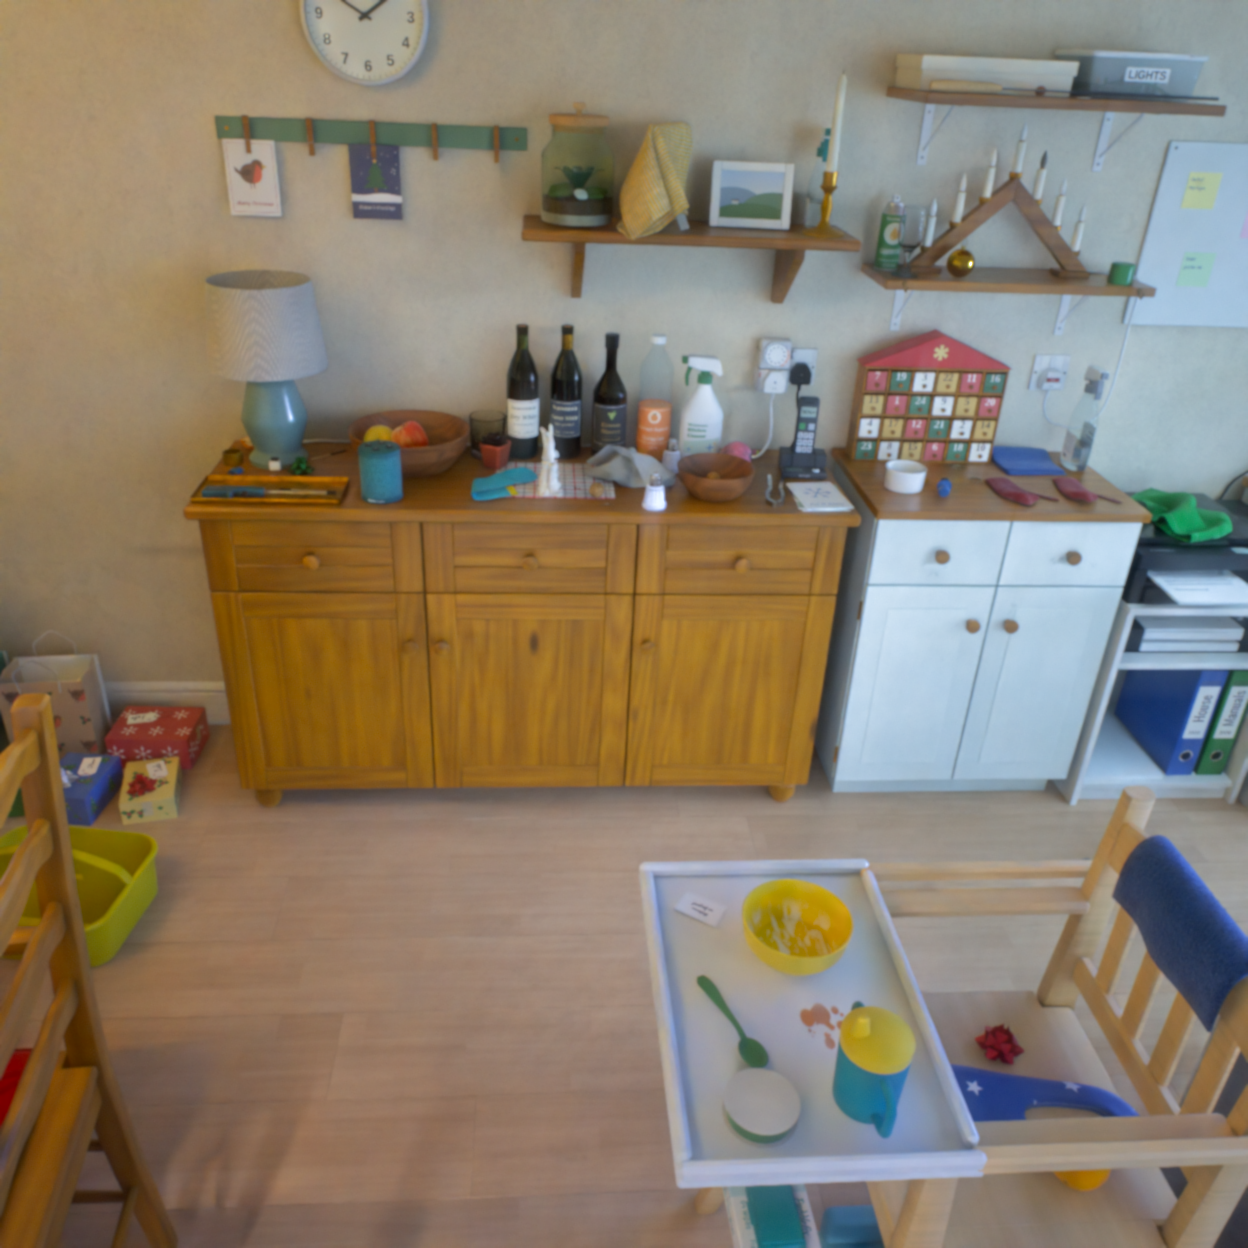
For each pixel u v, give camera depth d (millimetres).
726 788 2729
